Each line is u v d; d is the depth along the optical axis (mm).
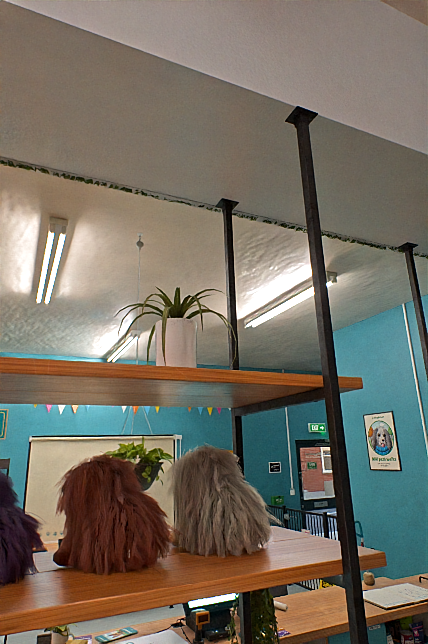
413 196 1591
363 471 4992
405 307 4672
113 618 5208
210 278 3861
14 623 624
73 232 3003
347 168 1421
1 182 2440
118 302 4383
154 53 1000
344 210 1669
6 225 2886
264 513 989
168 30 1040
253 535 961
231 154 1337
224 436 7295
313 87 1216
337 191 1546
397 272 3862
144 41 997
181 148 1304
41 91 1087
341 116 1232
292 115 1185
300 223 1754
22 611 633
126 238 3109
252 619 1238
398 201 1621
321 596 2850
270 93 1131
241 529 936
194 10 1098
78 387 879
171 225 2953
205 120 1198
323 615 2519
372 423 4928
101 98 1114
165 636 2246
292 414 7990
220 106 1152
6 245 3154
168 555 959
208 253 3381
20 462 5919
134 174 1417
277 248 3335
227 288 1497
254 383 907
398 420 4610
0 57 992
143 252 3330
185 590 734
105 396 1019
